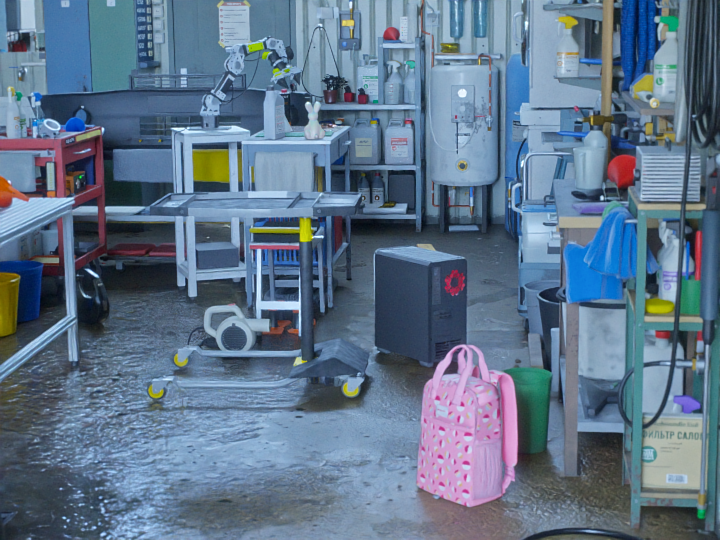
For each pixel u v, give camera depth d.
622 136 6.095
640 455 4.159
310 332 5.777
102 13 9.564
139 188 9.752
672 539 4.115
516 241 9.152
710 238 3.901
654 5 5.532
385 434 5.148
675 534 4.153
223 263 7.603
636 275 4.072
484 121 9.454
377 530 4.213
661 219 4.286
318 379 5.910
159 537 4.183
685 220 4.281
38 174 10.317
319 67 9.946
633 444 4.156
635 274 4.100
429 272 5.976
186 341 6.613
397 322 6.192
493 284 7.858
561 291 5.247
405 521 4.284
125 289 7.845
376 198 9.932
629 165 5.040
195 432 5.202
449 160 9.494
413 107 9.528
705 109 3.742
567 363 4.603
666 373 4.611
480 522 4.267
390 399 5.605
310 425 5.280
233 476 4.713
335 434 5.159
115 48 9.597
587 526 4.225
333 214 5.494
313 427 5.257
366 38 9.875
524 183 6.972
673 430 4.185
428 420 4.489
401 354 6.194
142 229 9.842
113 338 6.695
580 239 4.531
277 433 5.181
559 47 5.909
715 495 4.203
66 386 5.854
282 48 7.685
